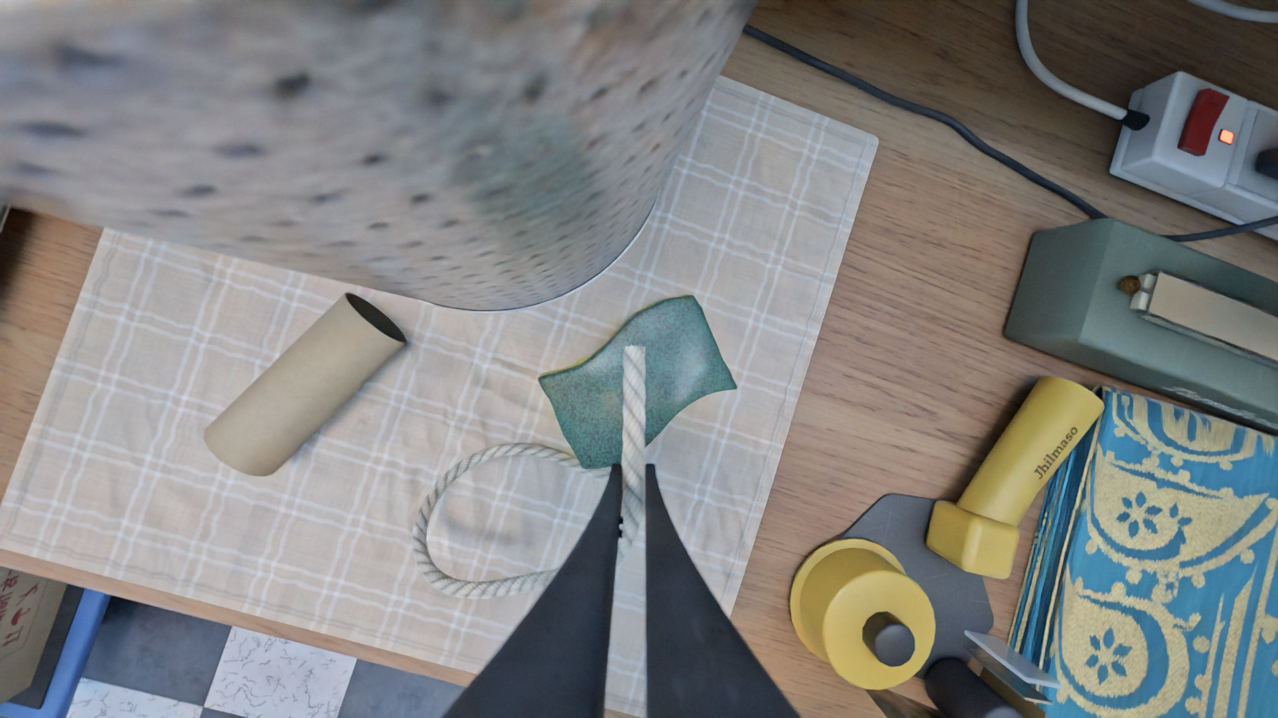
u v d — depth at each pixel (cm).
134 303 31.2
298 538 32.0
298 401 28.2
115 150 5.2
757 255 35.1
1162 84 35.6
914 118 36.4
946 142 36.6
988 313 36.9
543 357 33.6
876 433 36.0
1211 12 38.8
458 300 24.5
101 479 31.0
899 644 29.8
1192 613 34.9
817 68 35.7
